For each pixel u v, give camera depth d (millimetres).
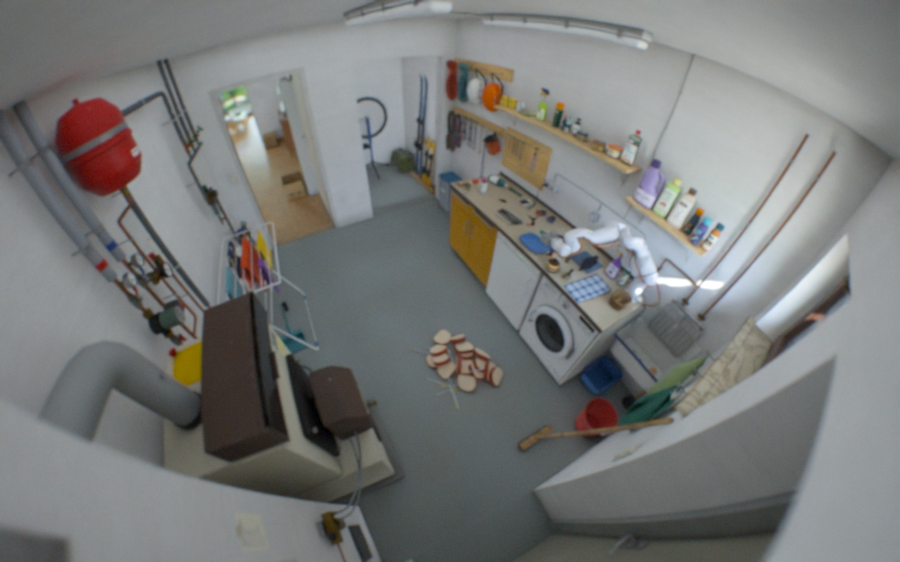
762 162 918
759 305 1158
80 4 122
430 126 3930
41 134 401
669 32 660
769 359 837
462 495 1840
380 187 4503
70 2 105
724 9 243
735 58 596
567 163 2136
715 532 529
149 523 293
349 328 2742
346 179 3336
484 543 1627
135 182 1083
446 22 2402
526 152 2481
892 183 312
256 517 612
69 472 199
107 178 663
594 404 2091
